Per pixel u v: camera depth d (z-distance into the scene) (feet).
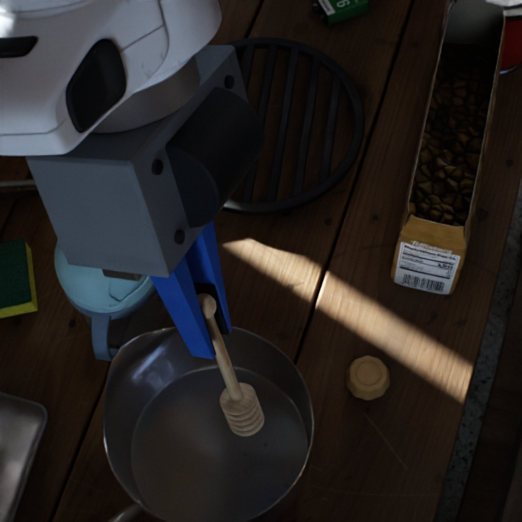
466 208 2.369
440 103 2.525
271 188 2.610
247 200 2.598
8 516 2.302
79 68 1.020
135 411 2.358
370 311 2.508
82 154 1.205
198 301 1.481
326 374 2.442
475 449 4.337
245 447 2.349
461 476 4.740
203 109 1.289
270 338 2.491
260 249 2.599
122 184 1.191
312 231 2.614
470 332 2.469
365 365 2.394
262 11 2.944
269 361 2.302
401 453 2.345
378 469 2.331
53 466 2.373
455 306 2.501
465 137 2.452
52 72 1.012
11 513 2.298
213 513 2.283
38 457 2.384
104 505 2.325
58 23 1.060
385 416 2.387
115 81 1.073
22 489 2.298
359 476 2.327
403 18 2.909
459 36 2.631
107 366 2.482
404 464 2.333
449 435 2.357
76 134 1.033
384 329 2.485
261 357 2.311
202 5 1.161
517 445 2.464
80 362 2.488
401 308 2.507
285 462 2.328
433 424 2.372
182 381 2.429
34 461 2.380
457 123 2.516
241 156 1.294
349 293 2.532
